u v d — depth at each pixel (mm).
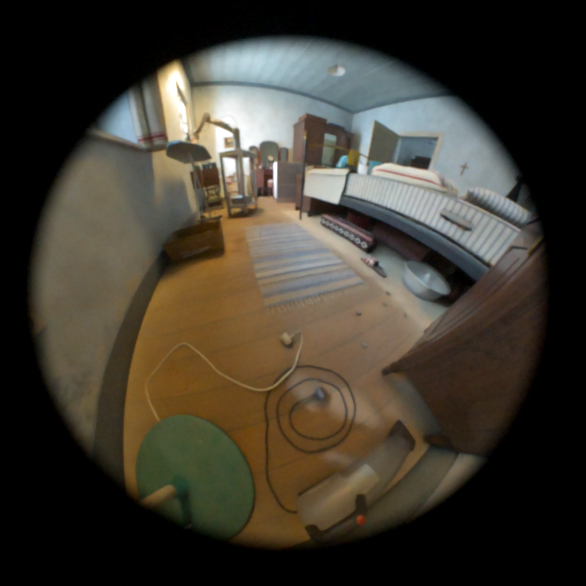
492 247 201
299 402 318
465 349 140
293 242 1026
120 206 348
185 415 254
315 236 1153
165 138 451
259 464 201
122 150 255
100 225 255
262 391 348
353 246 1061
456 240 323
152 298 574
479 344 115
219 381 355
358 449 222
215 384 347
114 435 129
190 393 313
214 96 1109
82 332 170
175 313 522
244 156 1363
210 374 367
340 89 1156
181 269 764
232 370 385
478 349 116
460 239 307
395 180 477
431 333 290
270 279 699
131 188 399
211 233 805
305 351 446
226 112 1466
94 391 146
